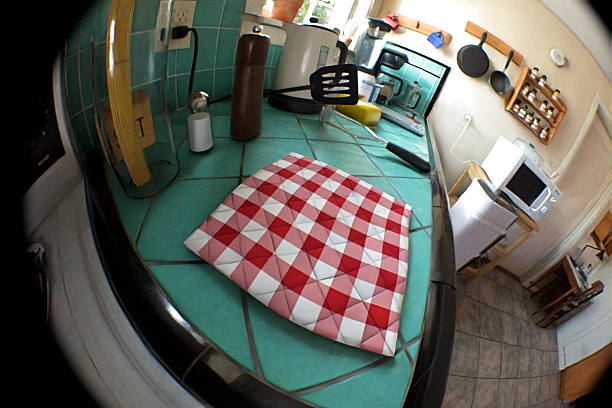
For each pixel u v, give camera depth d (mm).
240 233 141
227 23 253
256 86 215
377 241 181
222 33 264
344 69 264
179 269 105
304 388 78
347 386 84
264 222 159
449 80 947
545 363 582
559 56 354
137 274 80
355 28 406
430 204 282
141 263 90
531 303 1244
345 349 105
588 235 727
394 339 109
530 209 749
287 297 115
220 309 99
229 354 79
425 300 151
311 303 116
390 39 939
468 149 1142
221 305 102
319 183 224
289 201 188
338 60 450
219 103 363
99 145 132
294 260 141
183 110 297
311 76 295
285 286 121
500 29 547
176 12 129
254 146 258
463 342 882
